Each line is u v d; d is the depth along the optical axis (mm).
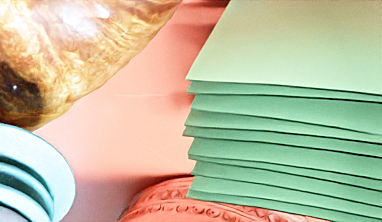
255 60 105
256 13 123
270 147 111
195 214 164
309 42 105
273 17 118
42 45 124
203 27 147
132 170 197
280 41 108
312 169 106
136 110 178
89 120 191
